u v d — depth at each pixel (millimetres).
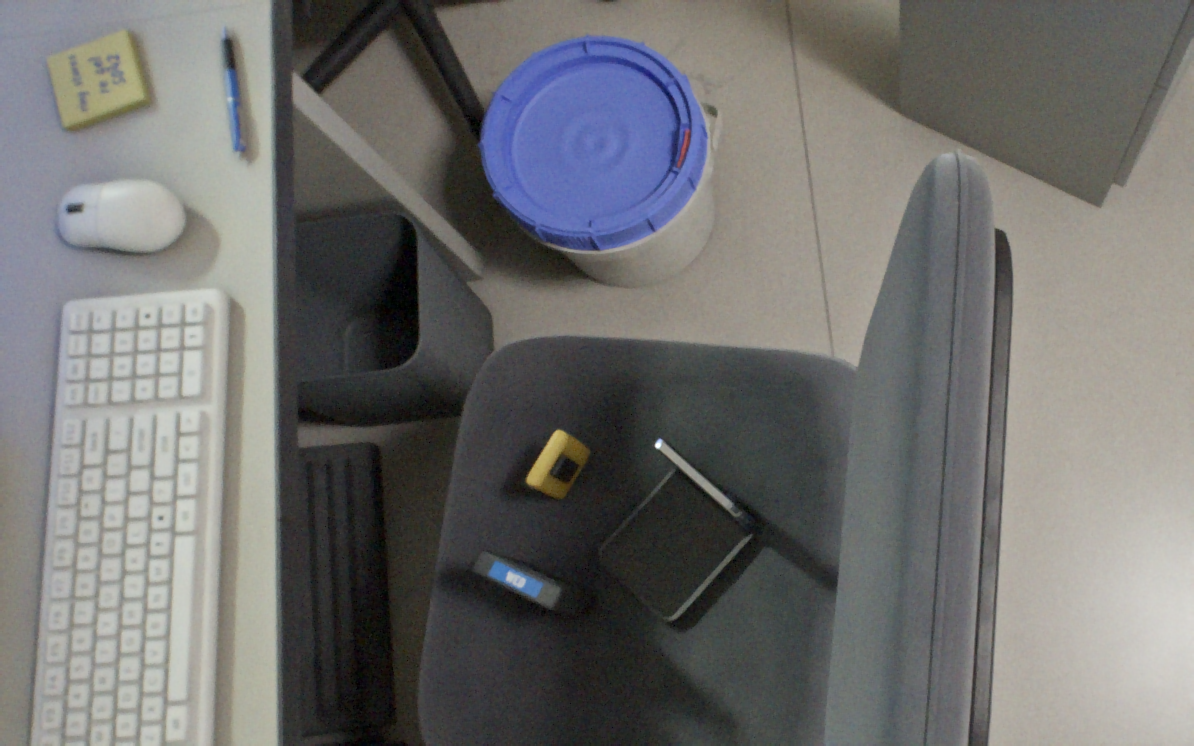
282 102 998
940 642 522
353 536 1603
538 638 1097
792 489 1118
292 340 958
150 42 1005
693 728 1071
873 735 546
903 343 590
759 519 1114
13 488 916
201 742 849
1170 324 1663
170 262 955
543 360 1167
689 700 1077
